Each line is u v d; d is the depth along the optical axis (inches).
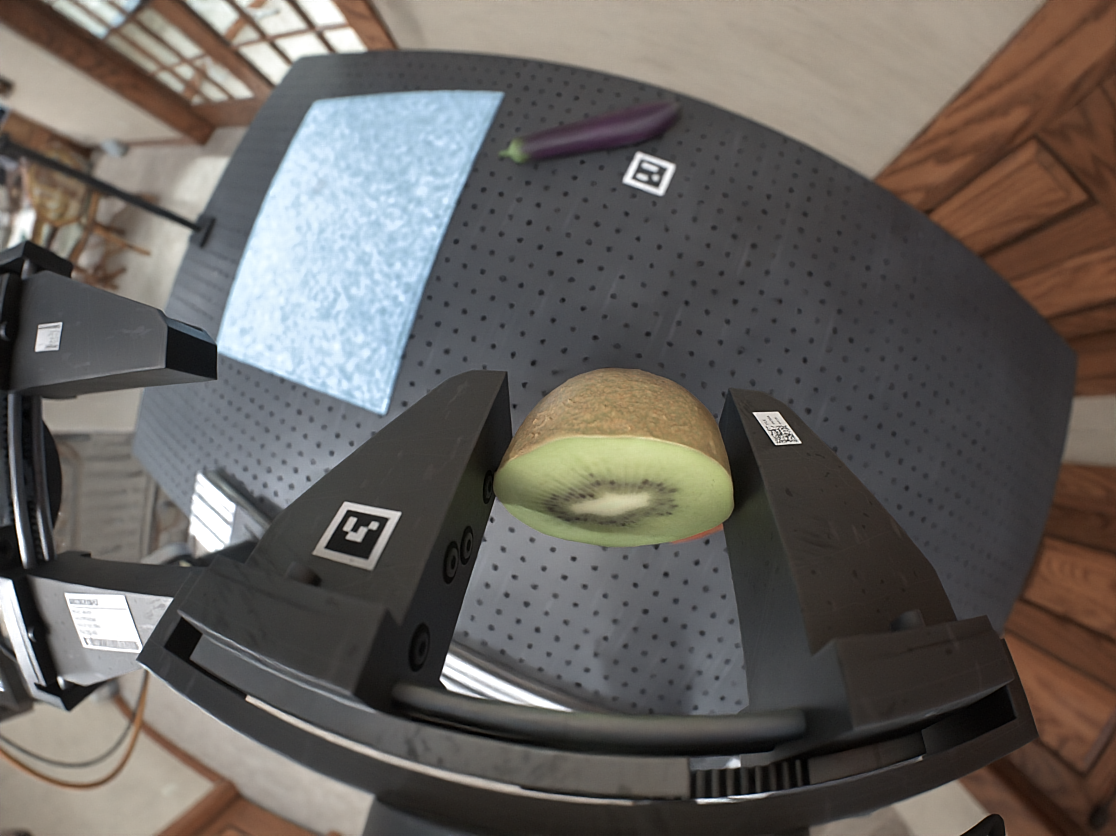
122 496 36.02
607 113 15.50
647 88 16.73
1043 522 12.77
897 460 14.80
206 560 14.06
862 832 30.00
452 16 19.89
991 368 13.87
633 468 3.17
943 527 14.22
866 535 2.38
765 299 15.89
